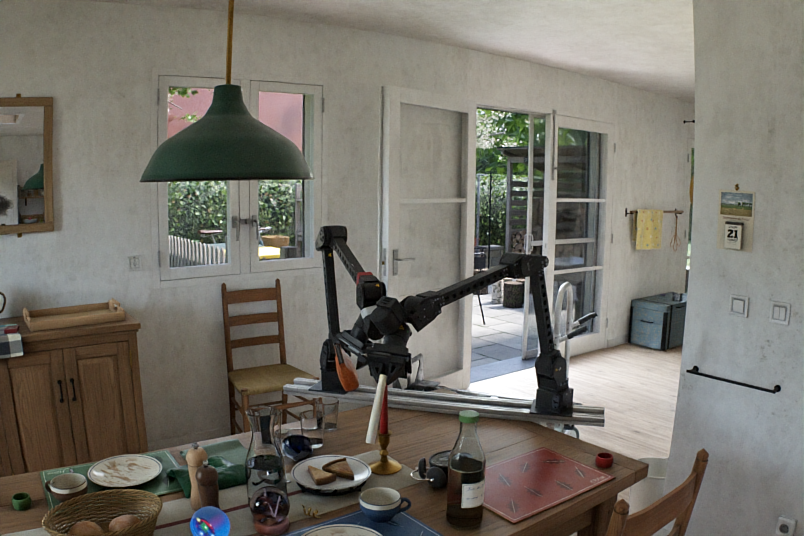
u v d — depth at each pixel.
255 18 3.413
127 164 3.111
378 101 4.004
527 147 9.999
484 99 4.551
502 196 11.537
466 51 4.388
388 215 3.849
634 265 6.022
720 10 2.099
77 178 2.958
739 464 2.216
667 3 2.918
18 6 2.611
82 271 3.040
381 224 3.894
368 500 1.440
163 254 3.303
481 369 5.200
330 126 3.821
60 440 2.628
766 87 2.006
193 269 3.420
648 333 5.815
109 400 2.756
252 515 1.405
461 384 4.644
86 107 2.928
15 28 2.626
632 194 5.855
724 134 2.170
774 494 2.094
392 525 1.378
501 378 4.973
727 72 2.121
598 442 3.676
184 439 3.490
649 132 5.929
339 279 4.012
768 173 2.048
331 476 1.536
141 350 3.290
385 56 3.986
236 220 3.527
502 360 5.487
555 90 5.010
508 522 1.398
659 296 6.133
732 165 2.160
